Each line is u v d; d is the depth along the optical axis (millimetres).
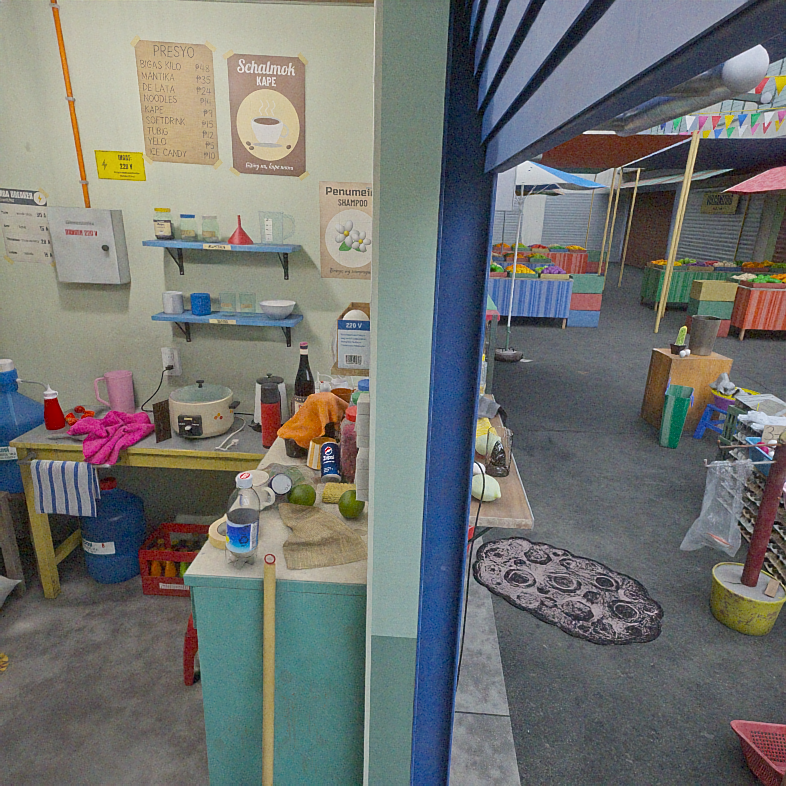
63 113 2289
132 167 2336
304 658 1301
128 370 2625
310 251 2402
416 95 804
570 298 8432
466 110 855
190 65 2203
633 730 1980
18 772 1788
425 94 803
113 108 2271
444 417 1016
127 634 2328
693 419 4657
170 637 2316
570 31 339
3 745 1871
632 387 5817
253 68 2193
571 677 2183
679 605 2607
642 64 216
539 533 3131
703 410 4635
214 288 2478
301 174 2303
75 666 2171
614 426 4739
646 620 2490
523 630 2411
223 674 1329
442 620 1159
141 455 2283
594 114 312
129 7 2158
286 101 2222
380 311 906
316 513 1493
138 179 2350
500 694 2094
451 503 1071
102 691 2066
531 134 453
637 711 2053
